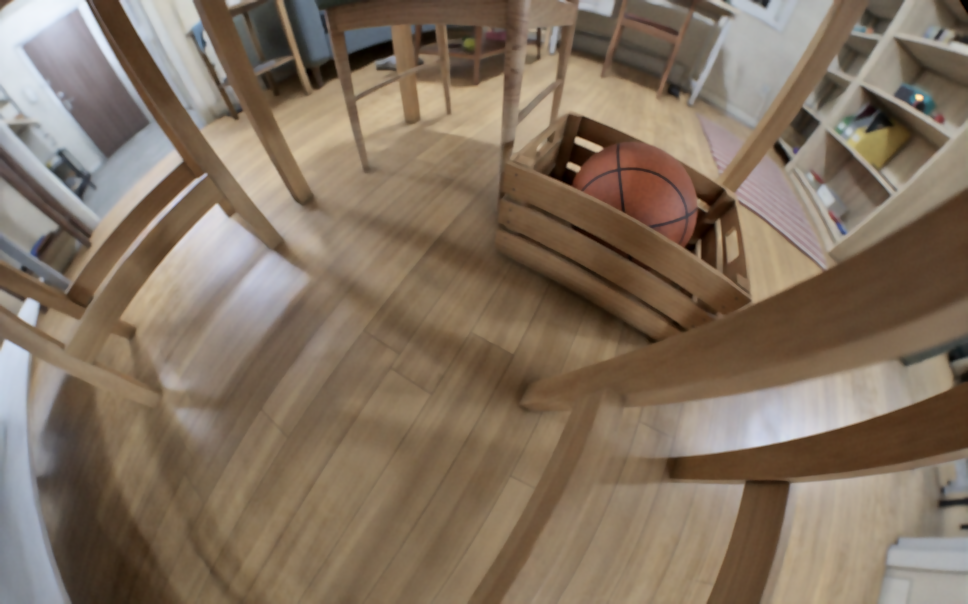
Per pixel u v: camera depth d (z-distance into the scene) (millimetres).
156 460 284
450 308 463
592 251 372
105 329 222
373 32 1091
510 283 490
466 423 376
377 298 469
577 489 146
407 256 514
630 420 376
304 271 496
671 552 268
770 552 104
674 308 349
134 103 1450
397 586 258
